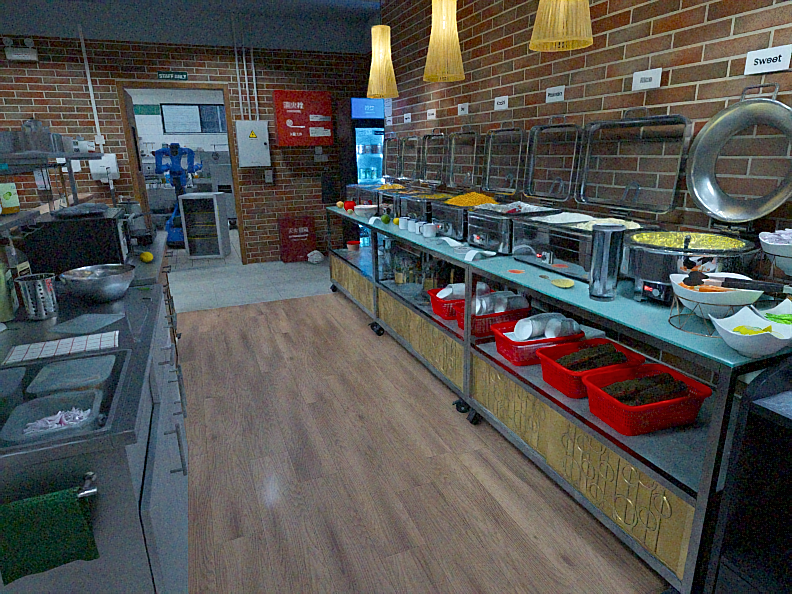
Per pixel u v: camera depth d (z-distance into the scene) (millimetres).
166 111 13620
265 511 1992
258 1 5199
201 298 4929
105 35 5229
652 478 1523
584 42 1928
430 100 4045
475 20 3310
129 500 986
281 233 6233
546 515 1940
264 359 3450
